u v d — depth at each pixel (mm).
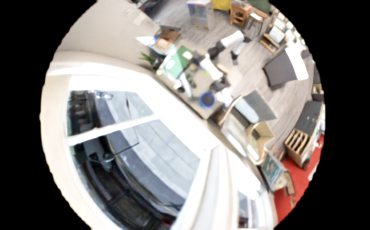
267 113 569
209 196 275
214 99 874
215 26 1153
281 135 1017
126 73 696
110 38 501
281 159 988
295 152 474
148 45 1040
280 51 400
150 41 998
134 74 793
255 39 876
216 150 675
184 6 1173
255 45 937
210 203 228
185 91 993
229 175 435
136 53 1051
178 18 1399
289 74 396
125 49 837
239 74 720
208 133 785
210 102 901
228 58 1292
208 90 890
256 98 597
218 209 177
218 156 568
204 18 891
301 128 498
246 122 983
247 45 1029
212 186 330
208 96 898
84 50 294
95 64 346
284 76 522
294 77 316
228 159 603
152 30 864
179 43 895
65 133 80
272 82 897
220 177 355
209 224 119
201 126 801
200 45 1437
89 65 299
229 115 948
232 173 454
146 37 917
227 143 1025
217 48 507
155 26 823
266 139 753
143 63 1340
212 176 411
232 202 228
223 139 1040
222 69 735
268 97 1100
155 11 1550
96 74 412
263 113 623
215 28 1182
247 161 1053
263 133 811
